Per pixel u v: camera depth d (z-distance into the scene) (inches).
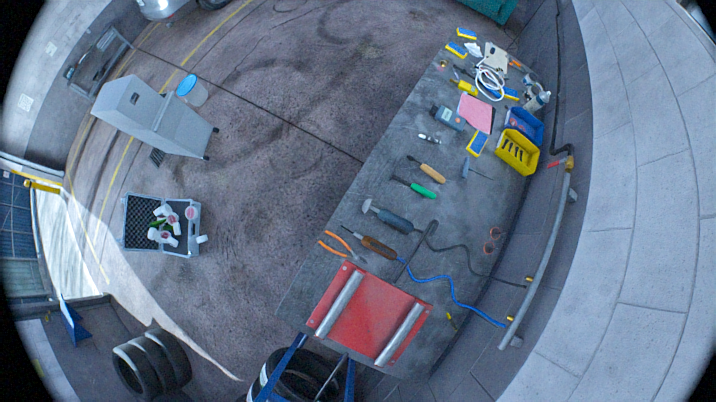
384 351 27.03
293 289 30.28
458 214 33.23
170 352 46.02
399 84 75.32
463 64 38.90
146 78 75.23
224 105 71.84
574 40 31.42
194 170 66.77
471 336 28.17
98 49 55.08
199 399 48.55
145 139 48.16
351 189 33.30
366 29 80.67
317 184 67.58
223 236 63.27
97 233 57.91
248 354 56.09
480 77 37.51
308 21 81.22
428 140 35.22
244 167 67.70
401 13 84.08
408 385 32.46
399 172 34.04
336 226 32.25
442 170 34.39
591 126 22.48
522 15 93.36
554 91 37.62
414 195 33.50
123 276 56.12
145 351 37.37
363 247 31.86
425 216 32.99
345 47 78.08
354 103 73.09
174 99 44.23
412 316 27.86
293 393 33.78
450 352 29.88
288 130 70.48
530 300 19.65
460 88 37.10
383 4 85.21
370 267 31.38
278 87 73.61
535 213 30.46
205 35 80.33
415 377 28.10
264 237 63.99
